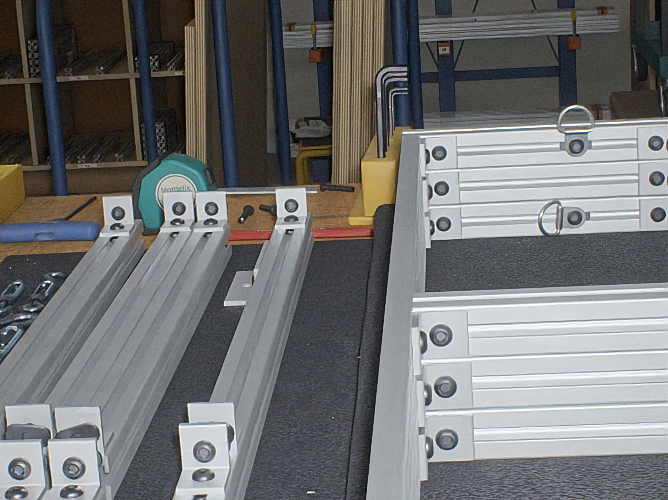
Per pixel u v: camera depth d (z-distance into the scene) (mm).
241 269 1240
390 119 1640
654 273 1078
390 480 579
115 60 6072
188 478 780
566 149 1169
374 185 1535
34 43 5839
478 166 1178
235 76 3418
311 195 1679
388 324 752
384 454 602
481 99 6375
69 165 5912
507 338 776
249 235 1514
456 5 6290
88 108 6475
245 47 3576
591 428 793
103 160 5934
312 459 870
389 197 1536
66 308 1106
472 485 763
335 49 2945
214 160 3136
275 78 3965
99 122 6487
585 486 755
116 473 843
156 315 1051
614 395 781
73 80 5831
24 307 1157
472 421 783
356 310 1122
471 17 6072
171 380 1005
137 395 907
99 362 966
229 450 794
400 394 662
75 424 820
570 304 770
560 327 782
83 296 1102
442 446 784
